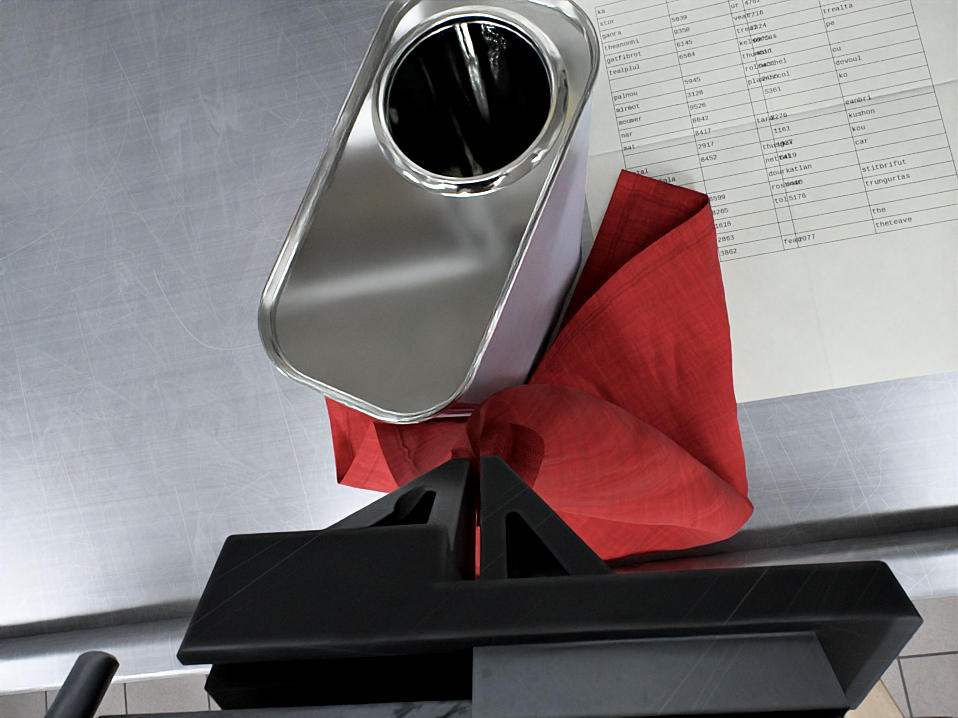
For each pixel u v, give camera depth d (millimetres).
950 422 274
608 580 69
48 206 359
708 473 242
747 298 293
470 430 131
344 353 138
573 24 138
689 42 311
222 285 336
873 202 289
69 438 340
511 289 140
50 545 335
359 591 70
